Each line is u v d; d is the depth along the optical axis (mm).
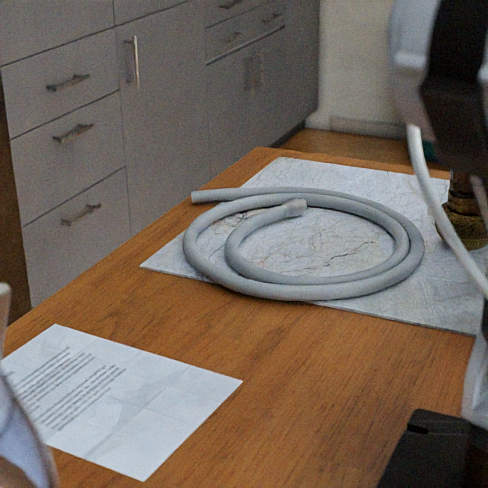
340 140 4445
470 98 303
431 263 823
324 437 596
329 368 672
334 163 1078
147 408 629
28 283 2528
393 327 725
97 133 2803
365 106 4466
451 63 309
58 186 2663
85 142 2752
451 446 570
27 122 2482
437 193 978
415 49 317
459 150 331
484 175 364
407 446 571
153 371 671
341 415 618
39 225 2611
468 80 307
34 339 717
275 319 740
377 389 646
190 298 775
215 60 3476
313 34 4345
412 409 623
